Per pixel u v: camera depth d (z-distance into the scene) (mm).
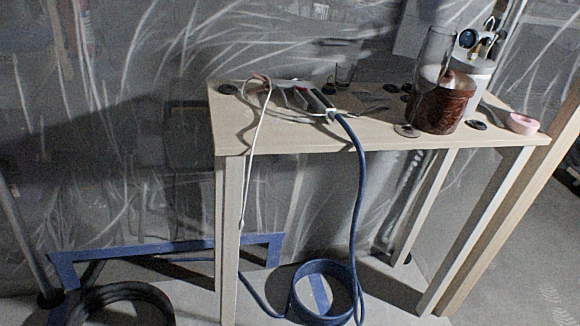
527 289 1486
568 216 1916
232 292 940
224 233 800
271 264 1393
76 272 1269
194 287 1289
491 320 1347
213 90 817
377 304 1337
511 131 863
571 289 1517
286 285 1349
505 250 1650
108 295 1159
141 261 1344
